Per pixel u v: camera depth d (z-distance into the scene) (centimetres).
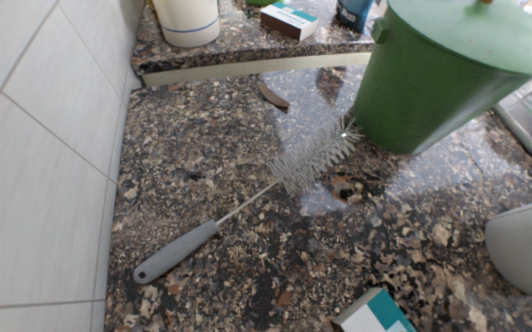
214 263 25.2
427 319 22.5
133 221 27.2
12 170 15.0
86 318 19.6
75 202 21.2
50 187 18.3
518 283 23.3
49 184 18.3
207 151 32.6
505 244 24.0
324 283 24.3
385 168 31.9
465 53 17.4
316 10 51.0
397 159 32.8
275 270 25.0
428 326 22.2
